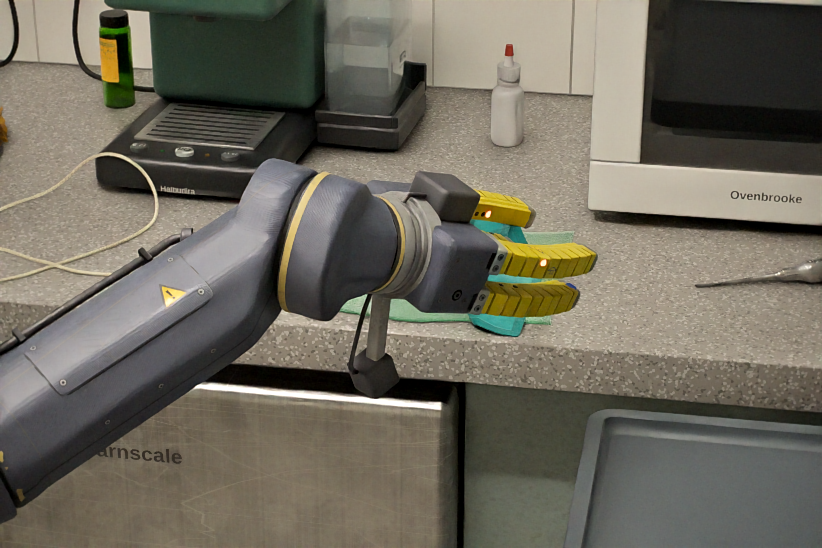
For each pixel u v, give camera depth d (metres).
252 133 1.816
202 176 1.755
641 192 1.702
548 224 1.726
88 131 1.942
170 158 1.765
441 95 2.044
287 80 1.860
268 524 1.623
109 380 1.073
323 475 1.593
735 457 1.367
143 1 1.742
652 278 1.621
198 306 1.095
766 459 1.365
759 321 1.546
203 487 1.619
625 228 1.718
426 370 1.534
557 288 1.303
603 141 1.688
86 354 1.070
